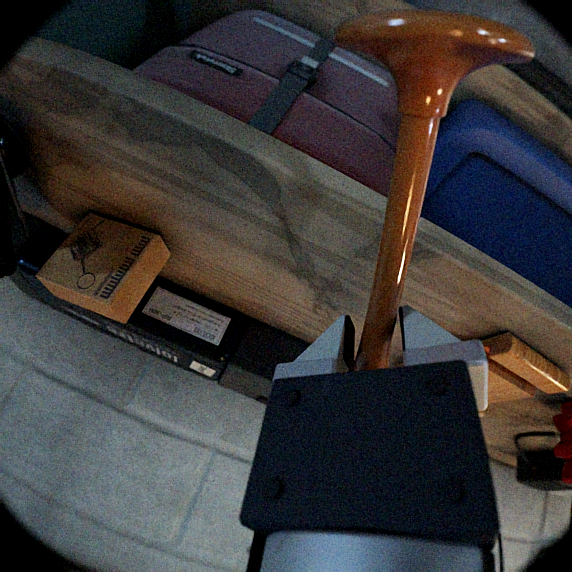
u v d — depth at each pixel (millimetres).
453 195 438
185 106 163
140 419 380
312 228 195
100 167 208
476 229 471
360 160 338
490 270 188
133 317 289
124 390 388
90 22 449
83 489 325
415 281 205
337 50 474
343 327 159
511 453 456
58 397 358
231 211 205
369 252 197
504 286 186
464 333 235
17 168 215
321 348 150
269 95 341
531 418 326
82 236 240
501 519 472
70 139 194
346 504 79
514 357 208
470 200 435
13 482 299
